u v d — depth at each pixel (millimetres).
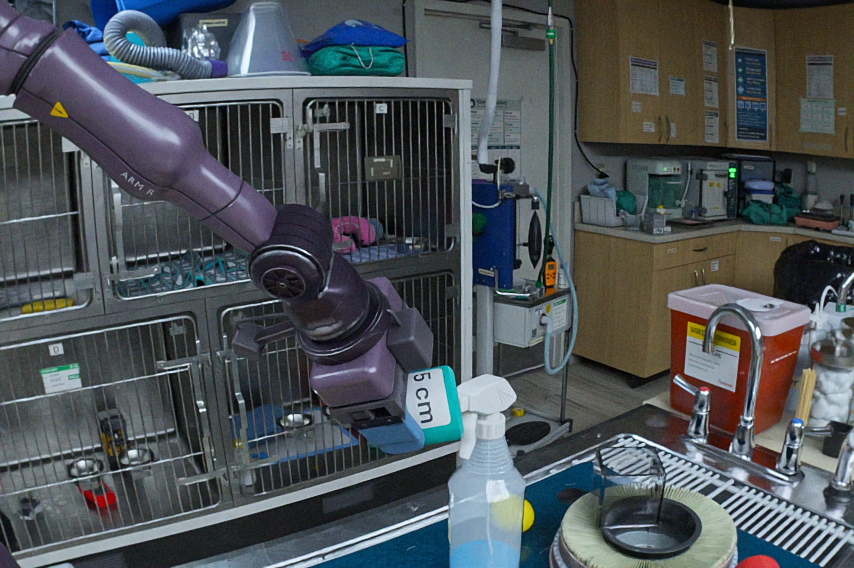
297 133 2019
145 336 2542
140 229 2450
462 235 2457
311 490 2301
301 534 905
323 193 2050
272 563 836
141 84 1693
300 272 402
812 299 2583
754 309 1125
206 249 2624
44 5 1734
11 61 295
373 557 812
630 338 3699
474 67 3407
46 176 2187
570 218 3894
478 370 2740
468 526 687
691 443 1135
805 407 1066
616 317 3768
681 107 3848
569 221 3894
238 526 2215
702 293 1262
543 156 3799
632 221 3604
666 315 3649
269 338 505
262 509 2200
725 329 1141
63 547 1801
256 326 521
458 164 2389
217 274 2194
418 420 524
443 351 2646
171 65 1758
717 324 1121
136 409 2568
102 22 2073
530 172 3765
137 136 337
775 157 4486
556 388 3790
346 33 2066
